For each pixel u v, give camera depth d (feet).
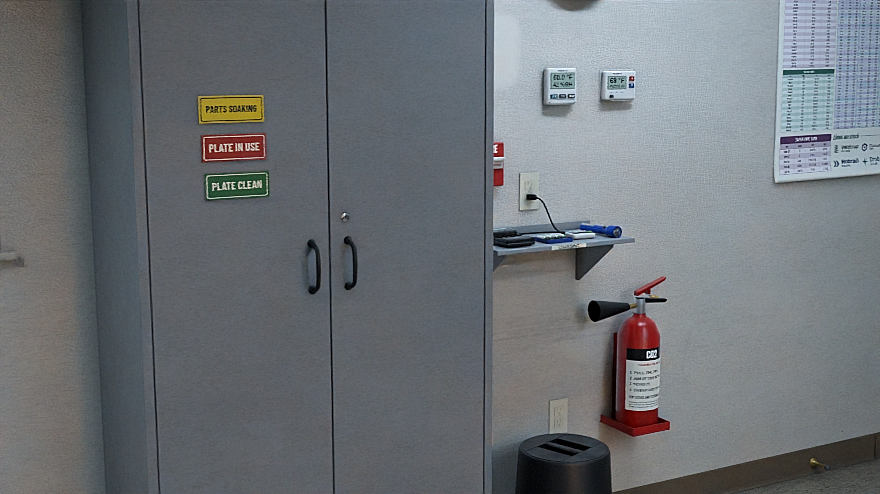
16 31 8.902
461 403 9.576
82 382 9.528
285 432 8.833
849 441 14.195
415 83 8.954
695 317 12.701
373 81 8.779
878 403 14.374
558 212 11.612
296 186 8.594
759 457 13.490
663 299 11.975
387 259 9.051
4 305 9.143
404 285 9.157
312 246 8.653
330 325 8.917
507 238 10.600
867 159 13.650
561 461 10.627
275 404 8.760
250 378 8.631
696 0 12.088
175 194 8.159
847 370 14.014
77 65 9.156
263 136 8.407
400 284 9.139
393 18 8.786
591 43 11.519
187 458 8.478
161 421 8.342
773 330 13.310
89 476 9.666
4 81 8.910
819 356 13.742
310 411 8.911
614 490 12.483
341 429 9.064
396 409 9.281
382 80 8.814
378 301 9.064
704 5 12.149
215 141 8.237
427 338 9.329
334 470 9.088
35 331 9.287
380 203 8.953
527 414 11.777
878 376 14.304
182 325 8.318
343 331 8.953
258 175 8.430
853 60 13.320
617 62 11.706
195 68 8.102
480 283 9.501
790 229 13.216
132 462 8.746
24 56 8.955
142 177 8.028
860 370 14.128
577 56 11.459
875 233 13.915
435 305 9.322
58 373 9.422
